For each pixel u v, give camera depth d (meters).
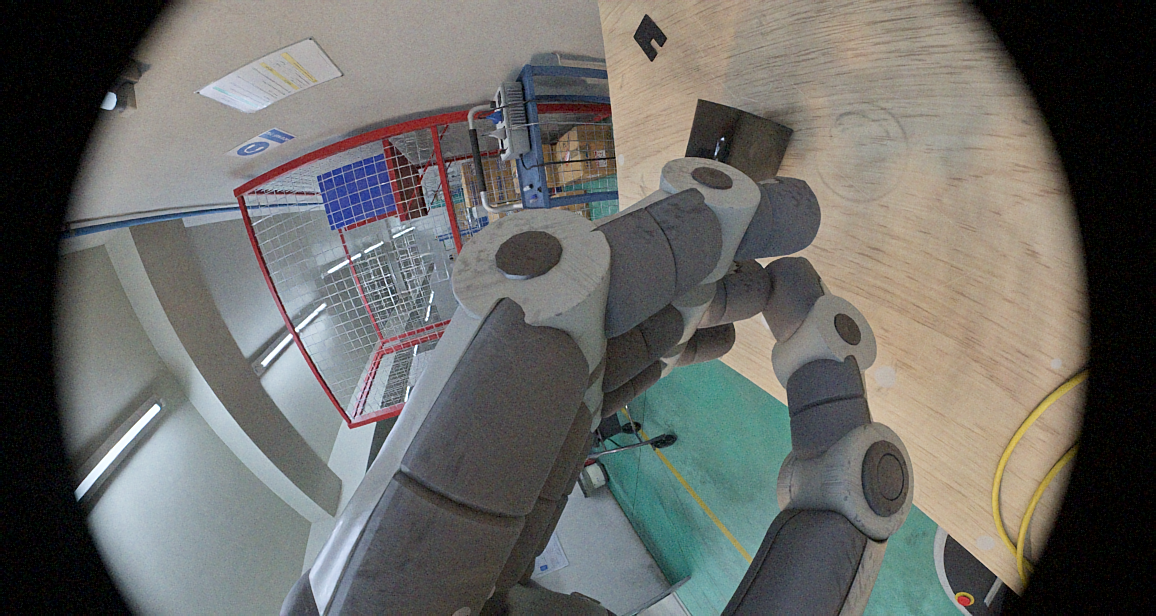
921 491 0.068
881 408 0.095
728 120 0.089
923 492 0.066
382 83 0.523
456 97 0.809
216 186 0.503
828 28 0.053
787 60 0.082
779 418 0.932
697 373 1.393
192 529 0.351
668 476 2.000
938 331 0.062
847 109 0.070
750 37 0.090
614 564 2.887
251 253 1.148
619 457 3.029
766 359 0.174
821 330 0.056
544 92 0.940
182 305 0.505
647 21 0.141
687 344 0.097
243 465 0.777
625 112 0.222
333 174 0.823
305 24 0.186
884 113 0.055
